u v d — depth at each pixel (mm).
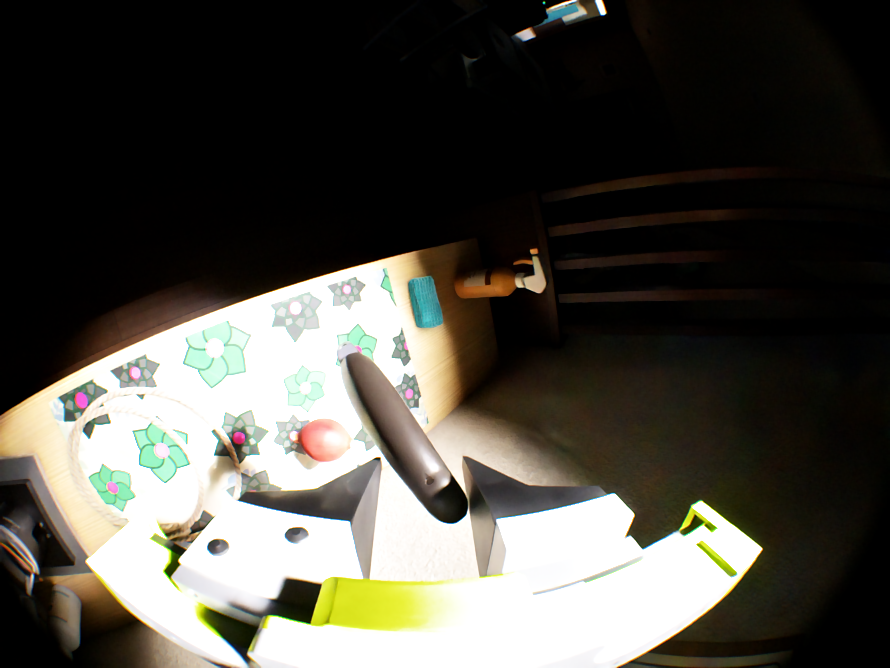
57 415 117
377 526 381
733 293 457
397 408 127
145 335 678
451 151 1974
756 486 174
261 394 356
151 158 621
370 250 1343
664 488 282
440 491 97
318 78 1128
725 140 1379
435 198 1832
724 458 259
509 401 664
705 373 471
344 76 1246
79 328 459
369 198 1439
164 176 681
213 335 307
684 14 788
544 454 460
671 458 326
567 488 73
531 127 3397
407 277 574
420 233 1100
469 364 732
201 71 668
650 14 1481
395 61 1462
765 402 286
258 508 56
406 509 411
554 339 862
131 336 633
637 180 557
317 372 426
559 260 794
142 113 529
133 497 183
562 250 1182
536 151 3424
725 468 242
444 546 325
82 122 311
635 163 4141
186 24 495
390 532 366
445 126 1927
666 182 505
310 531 52
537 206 754
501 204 838
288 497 67
